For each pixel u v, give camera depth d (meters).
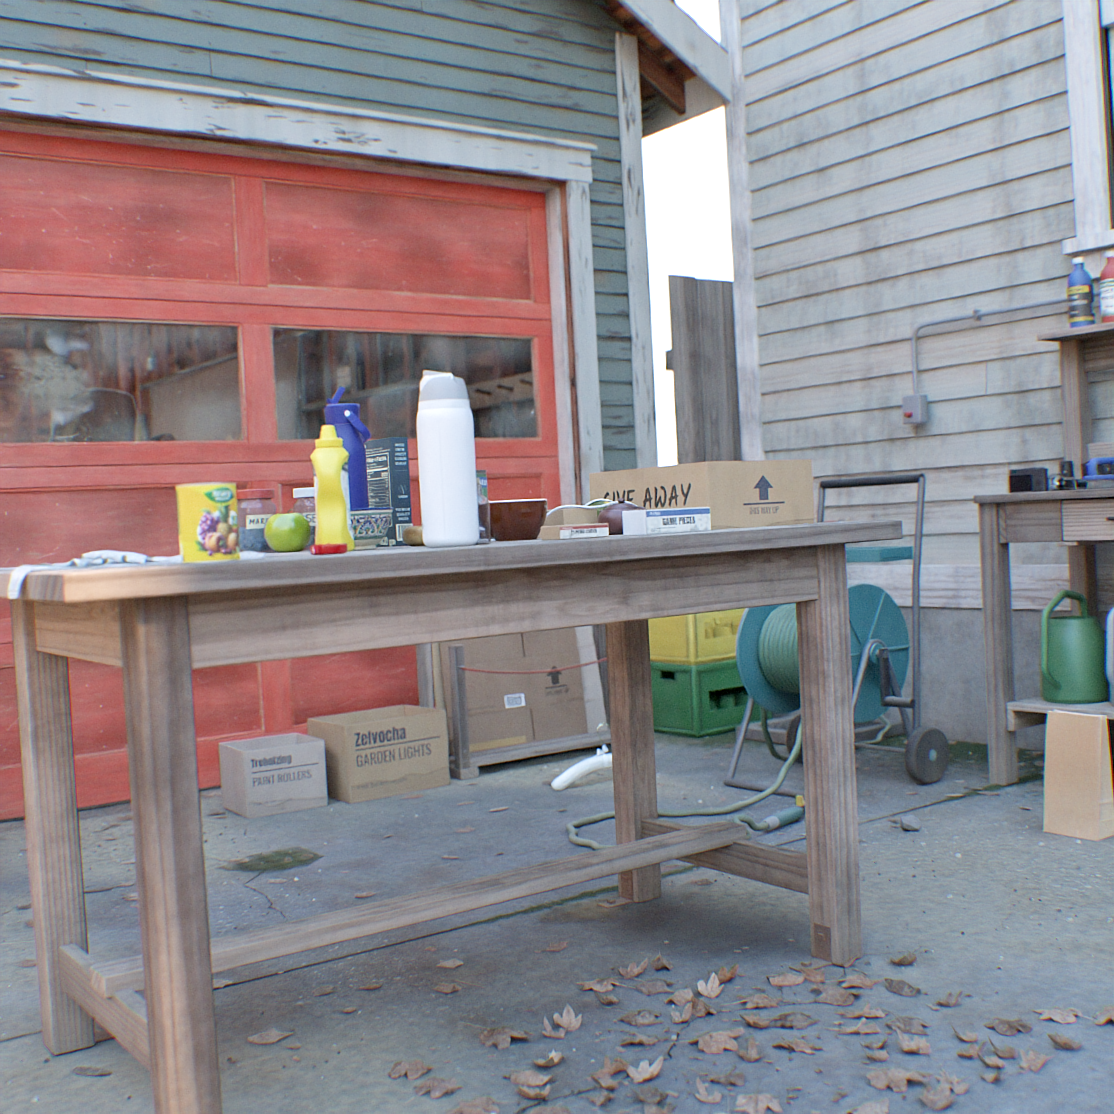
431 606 1.917
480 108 4.891
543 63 5.066
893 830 3.373
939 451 4.604
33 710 2.129
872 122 4.759
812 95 4.975
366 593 1.856
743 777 4.157
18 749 4.038
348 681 4.696
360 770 4.081
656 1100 1.875
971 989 2.238
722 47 5.273
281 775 3.967
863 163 4.802
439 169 4.829
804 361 5.098
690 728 4.943
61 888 2.150
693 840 2.569
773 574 2.317
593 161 5.202
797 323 5.106
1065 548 4.224
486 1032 2.141
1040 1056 1.931
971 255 4.442
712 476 2.349
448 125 4.753
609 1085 1.934
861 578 4.897
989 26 4.329
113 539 4.217
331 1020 2.258
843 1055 1.999
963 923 2.594
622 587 2.121
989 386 4.418
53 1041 2.140
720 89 5.261
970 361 4.471
